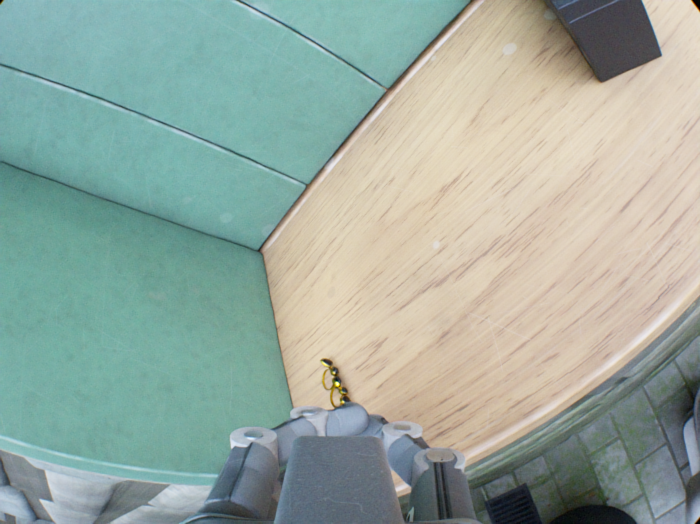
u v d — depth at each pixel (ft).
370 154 0.882
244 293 0.985
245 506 0.244
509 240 0.554
